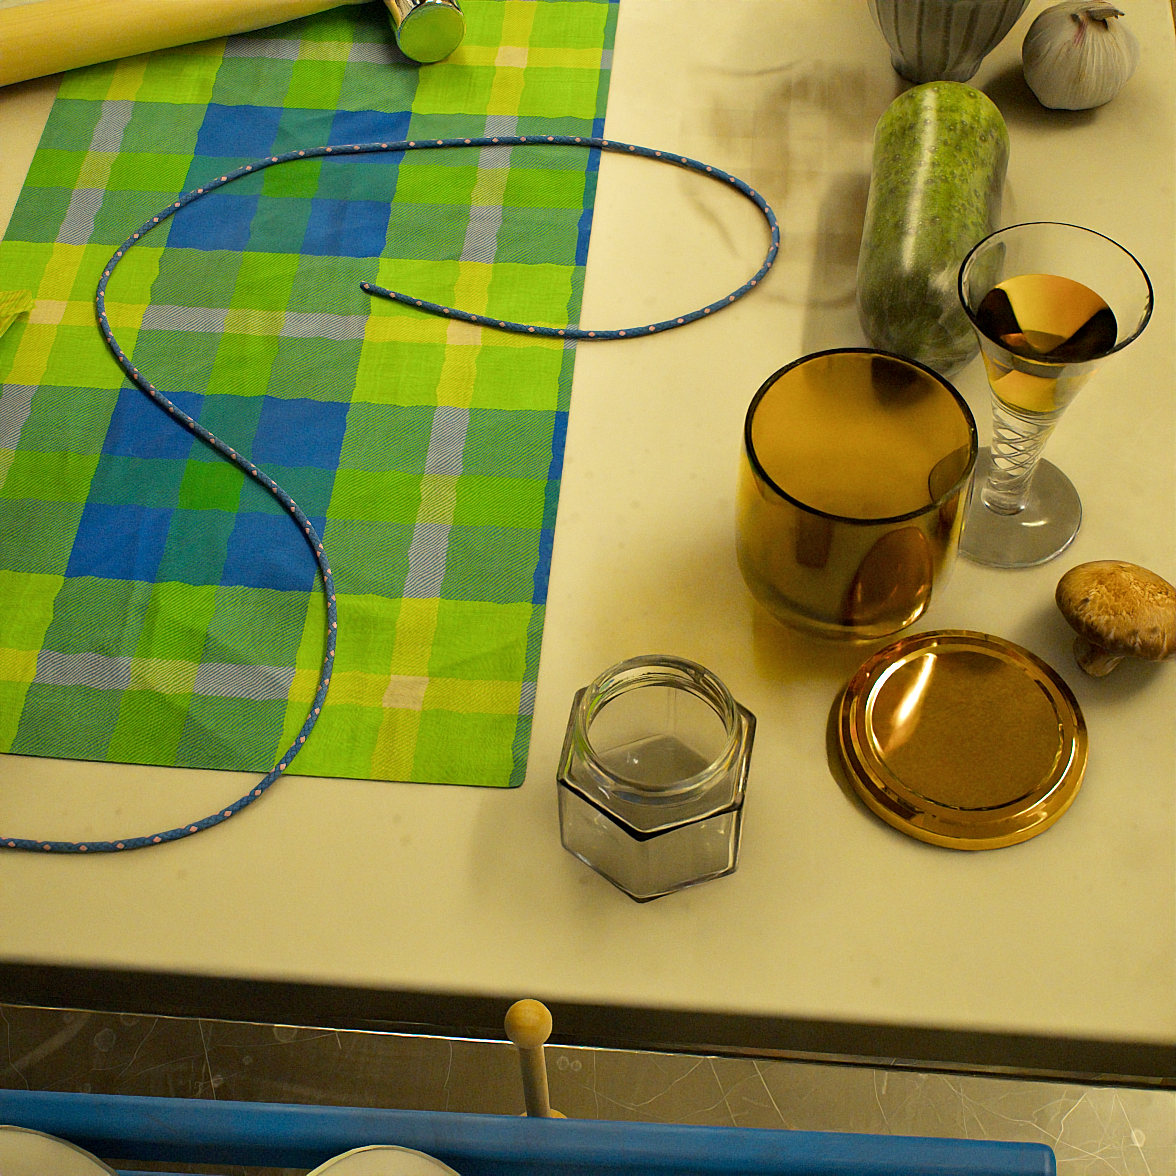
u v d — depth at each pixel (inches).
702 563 28.17
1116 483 28.90
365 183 33.04
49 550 28.49
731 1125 23.21
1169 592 26.14
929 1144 19.01
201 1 34.37
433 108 34.15
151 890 25.22
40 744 26.53
